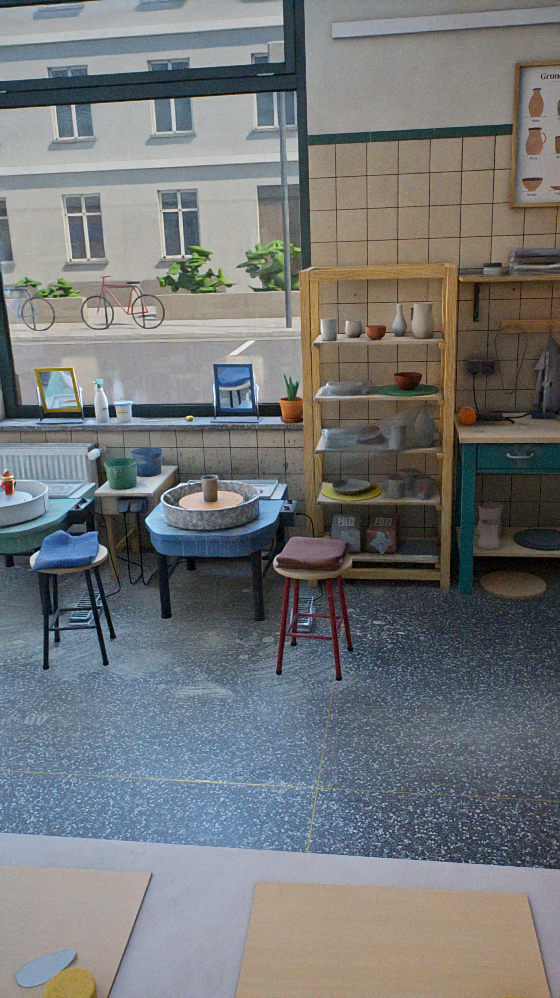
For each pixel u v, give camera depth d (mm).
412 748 2896
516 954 1118
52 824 2585
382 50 3897
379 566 4486
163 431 4619
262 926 1179
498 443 3851
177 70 4191
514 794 2642
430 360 4304
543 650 3531
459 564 4102
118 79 4241
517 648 3556
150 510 4263
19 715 3192
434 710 3121
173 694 3299
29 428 4689
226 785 2738
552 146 3920
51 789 2751
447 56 3869
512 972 1091
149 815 2609
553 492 4428
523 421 4110
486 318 4203
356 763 2826
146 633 3821
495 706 3131
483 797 2633
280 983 1087
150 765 2857
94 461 4668
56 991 1054
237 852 1329
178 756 2901
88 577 3462
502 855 2387
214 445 4604
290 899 1225
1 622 3989
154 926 1191
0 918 1211
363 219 4137
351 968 1106
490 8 3786
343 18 3879
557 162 3938
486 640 3636
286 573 3261
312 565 3236
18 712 3213
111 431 4660
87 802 2681
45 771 2847
